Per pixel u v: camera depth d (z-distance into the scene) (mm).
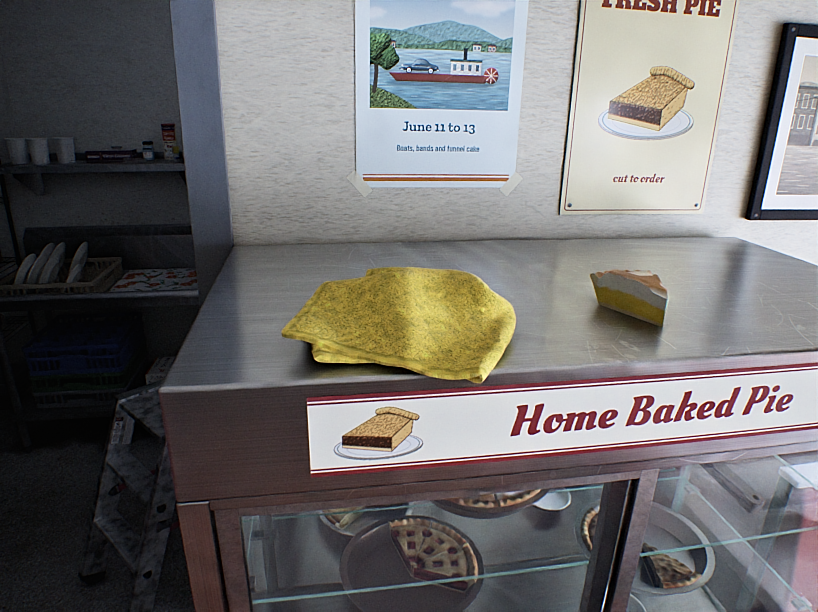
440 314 561
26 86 2986
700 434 579
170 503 1931
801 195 1080
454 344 529
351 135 916
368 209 963
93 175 3204
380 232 980
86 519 2551
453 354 517
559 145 978
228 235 926
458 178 969
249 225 939
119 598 2144
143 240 3323
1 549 2349
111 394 3132
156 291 2777
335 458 515
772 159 1042
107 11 2930
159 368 3254
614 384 538
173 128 3093
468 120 937
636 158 1006
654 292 618
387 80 894
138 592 1915
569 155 984
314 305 568
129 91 3085
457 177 968
